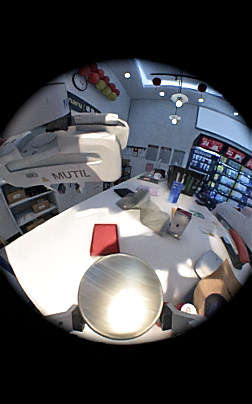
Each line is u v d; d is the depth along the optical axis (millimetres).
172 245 210
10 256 91
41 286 80
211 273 116
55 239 169
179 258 174
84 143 74
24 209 857
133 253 180
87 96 1048
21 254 107
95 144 78
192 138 2217
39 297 65
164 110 2143
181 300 94
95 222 252
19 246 118
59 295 81
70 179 115
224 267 118
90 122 66
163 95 1765
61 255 142
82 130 72
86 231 215
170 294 105
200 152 2274
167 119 2253
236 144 1602
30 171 82
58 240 170
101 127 73
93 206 328
